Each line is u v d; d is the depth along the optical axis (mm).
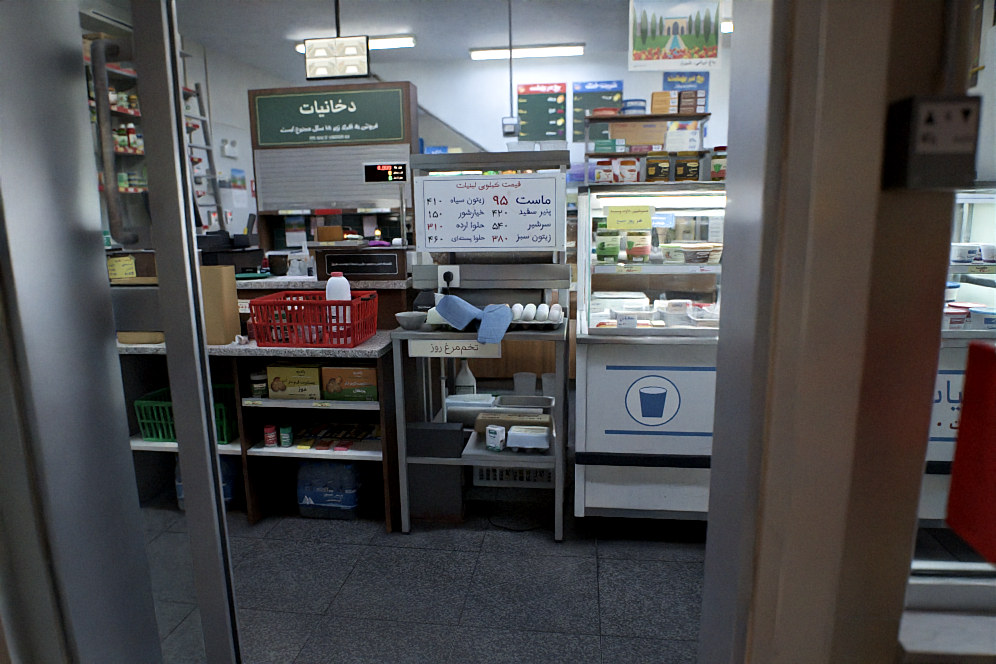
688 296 4442
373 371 2217
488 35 6051
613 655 1626
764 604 836
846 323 672
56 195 980
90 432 1058
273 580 1989
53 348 979
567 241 4185
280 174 4471
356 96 4287
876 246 735
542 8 5269
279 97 4357
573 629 1734
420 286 2468
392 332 2127
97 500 1073
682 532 2257
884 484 787
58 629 1009
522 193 2355
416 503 2381
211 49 6272
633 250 2221
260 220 4564
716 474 990
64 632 1020
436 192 2396
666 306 2582
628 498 2150
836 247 659
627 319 2102
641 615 1789
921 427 768
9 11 883
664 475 2118
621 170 2342
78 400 1031
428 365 2555
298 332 2330
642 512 2159
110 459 1105
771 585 830
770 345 783
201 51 6103
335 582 1977
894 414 769
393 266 2446
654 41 4192
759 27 762
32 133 932
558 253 2599
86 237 1045
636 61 4231
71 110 1006
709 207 2605
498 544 2198
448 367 3080
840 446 698
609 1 5107
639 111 4070
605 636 1702
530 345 4041
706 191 2208
